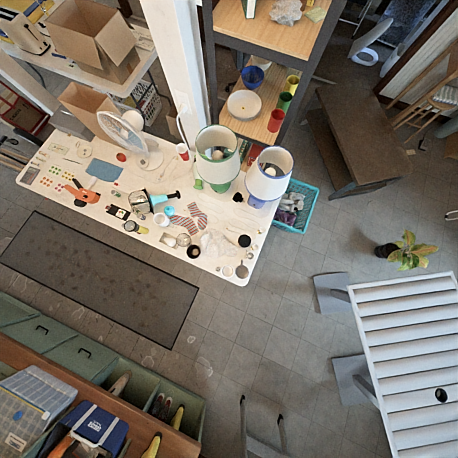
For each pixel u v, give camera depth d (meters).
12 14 1.221
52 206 1.840
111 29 1.075
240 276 0.976
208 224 1.052
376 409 1.449
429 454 0.800
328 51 2.402
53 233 1.766
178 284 1.661
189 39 0.602
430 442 0.811
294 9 0.529
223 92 2.216
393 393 0.861
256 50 0.573
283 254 1.743
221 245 0.989
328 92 1.673
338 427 1.419
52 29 1.064
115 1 2.391
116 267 1.693
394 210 1.864
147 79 2.256
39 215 1.809
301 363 1.523
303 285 1.676
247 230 1.045
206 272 1.696
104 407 1.062
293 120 2.126
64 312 1.601
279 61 0.575
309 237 1.786
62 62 1.343
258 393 1.468
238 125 0.974
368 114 1.617
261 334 1.573
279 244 1.767
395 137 1.560
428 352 0.898
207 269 0.990
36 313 1.479
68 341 1.353
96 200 1.063
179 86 0.748
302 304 1.635
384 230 1.811
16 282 1.658
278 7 0.520
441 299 0.959
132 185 1.107
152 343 1.548
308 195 1.758
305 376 1.500
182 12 0.528
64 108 1.138
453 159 2.018
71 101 0.953
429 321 0.944
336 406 1.452
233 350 1.541
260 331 1.579
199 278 1.682
